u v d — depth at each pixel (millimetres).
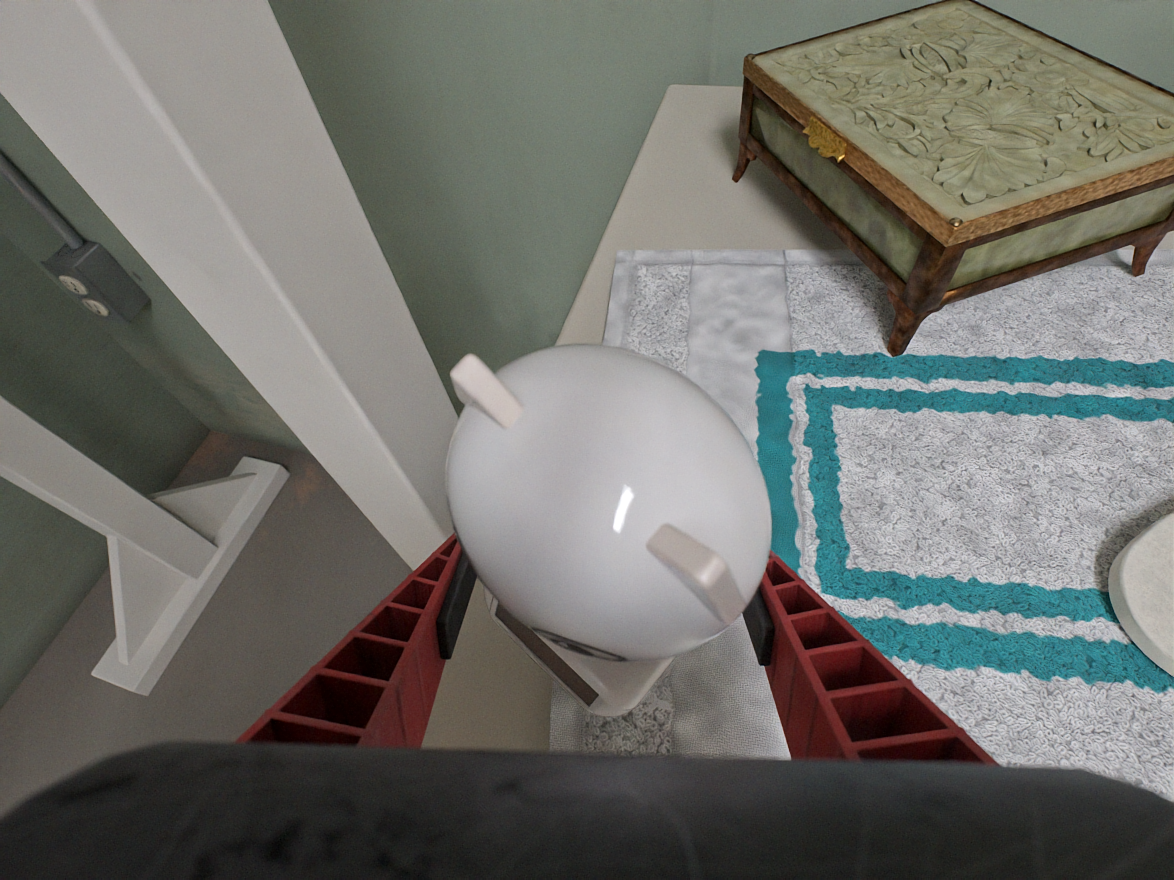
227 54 195
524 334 678
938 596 184
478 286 637
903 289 219
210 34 188
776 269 270
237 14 196
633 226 306
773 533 201
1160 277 241
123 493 870
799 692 95
